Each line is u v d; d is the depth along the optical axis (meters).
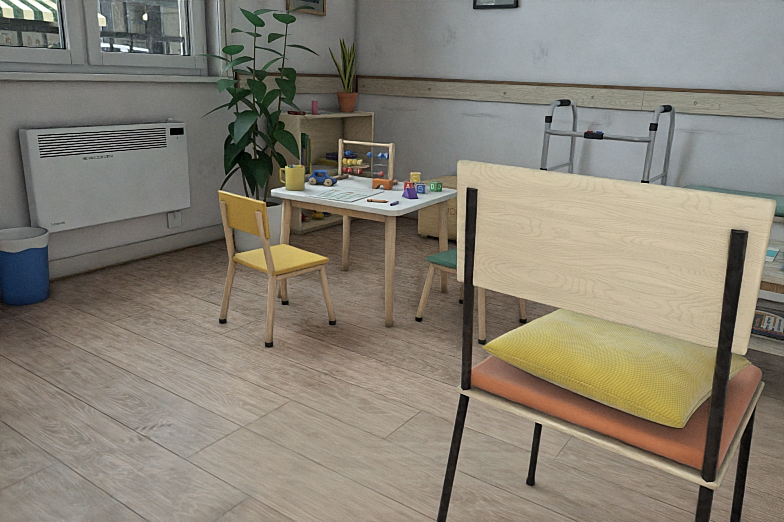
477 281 0.988
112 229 3.029
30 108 2.615
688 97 3.145
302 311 2.572
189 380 1.974
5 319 2.385
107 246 3.024
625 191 0.797
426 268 3.202
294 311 2.569
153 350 2.172
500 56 3.677
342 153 2.868
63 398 1.842
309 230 3.835
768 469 1.625
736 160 3.098
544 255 0.899
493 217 0.931
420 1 3.896
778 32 2.889
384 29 4.088
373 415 1.812
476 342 2.334
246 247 3.307
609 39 3.314
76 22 2.772
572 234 0.861
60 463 1.544
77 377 1.967
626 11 3.237
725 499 1.501
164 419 1.752
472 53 3.773
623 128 3.371
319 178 2.721
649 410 0.896
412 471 1.563
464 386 1.079
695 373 0.950
